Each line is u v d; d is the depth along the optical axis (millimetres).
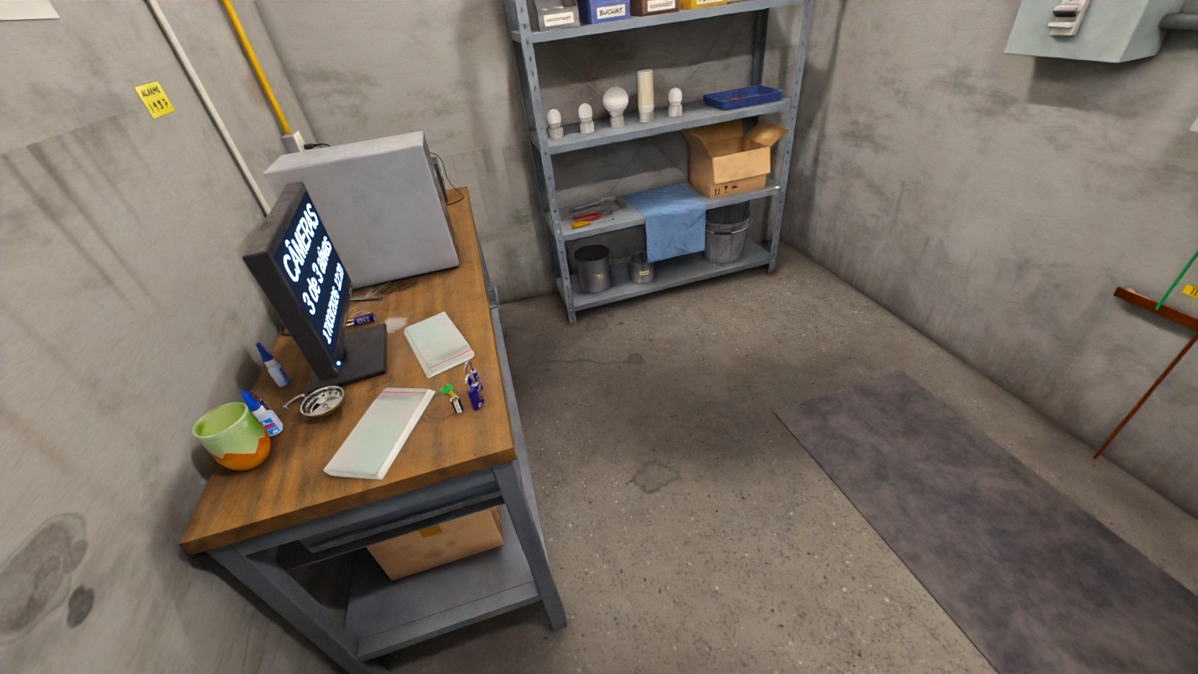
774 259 2575
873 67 1992
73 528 614
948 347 1975
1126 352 1396
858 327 2172
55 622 566
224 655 807
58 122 748
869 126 2086
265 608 940
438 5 1843
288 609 912
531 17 1792
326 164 1143
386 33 1847
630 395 1974
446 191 1861
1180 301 1257
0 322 589
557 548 1468
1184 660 1085
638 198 2415
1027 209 1558
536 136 2078
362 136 2021
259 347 970
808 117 2441
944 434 1648
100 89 854
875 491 1503
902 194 2008
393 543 1134
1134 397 1405
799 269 2630
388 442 841
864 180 2188
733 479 1599
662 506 1546
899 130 1946
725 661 1182
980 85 1603
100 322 731
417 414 902
